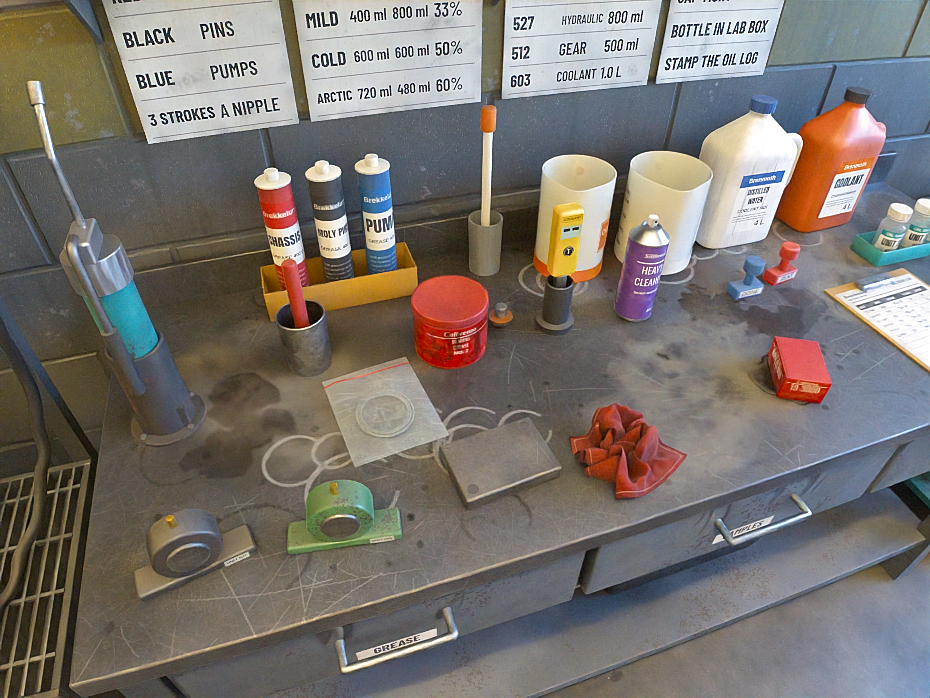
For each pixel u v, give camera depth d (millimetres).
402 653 729
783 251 1117
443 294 957
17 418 1186
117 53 847
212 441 860
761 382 952
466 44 994
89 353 1150
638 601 1398
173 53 867
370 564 721
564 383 951
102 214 988
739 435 872
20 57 809
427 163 1119
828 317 1078
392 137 1065
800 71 1242
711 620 1362
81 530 951
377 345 1016
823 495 951
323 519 691
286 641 681
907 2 1208
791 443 860
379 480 813
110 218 997
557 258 949
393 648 804
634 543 828
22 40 797
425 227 1164
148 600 679
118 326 734
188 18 844
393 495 795
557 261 953
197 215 1043
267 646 675
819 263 1210
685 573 1450
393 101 1019
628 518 770
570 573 825
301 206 1095
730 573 1449
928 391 938
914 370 975
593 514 774
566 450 852
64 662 798
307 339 907
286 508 778
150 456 838
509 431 849
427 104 1041
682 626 1353
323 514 685
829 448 853
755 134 1105
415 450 851
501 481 786
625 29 1061
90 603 677
